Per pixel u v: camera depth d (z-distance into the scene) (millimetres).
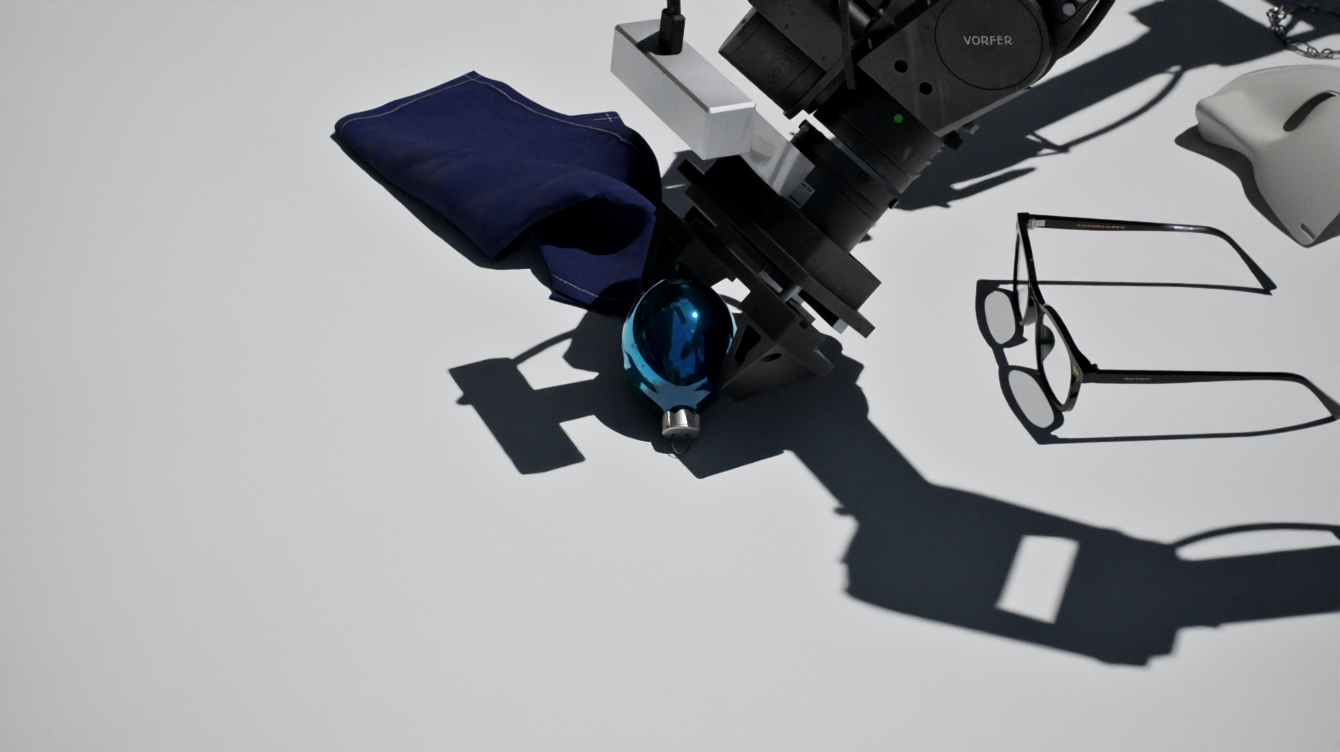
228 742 918
